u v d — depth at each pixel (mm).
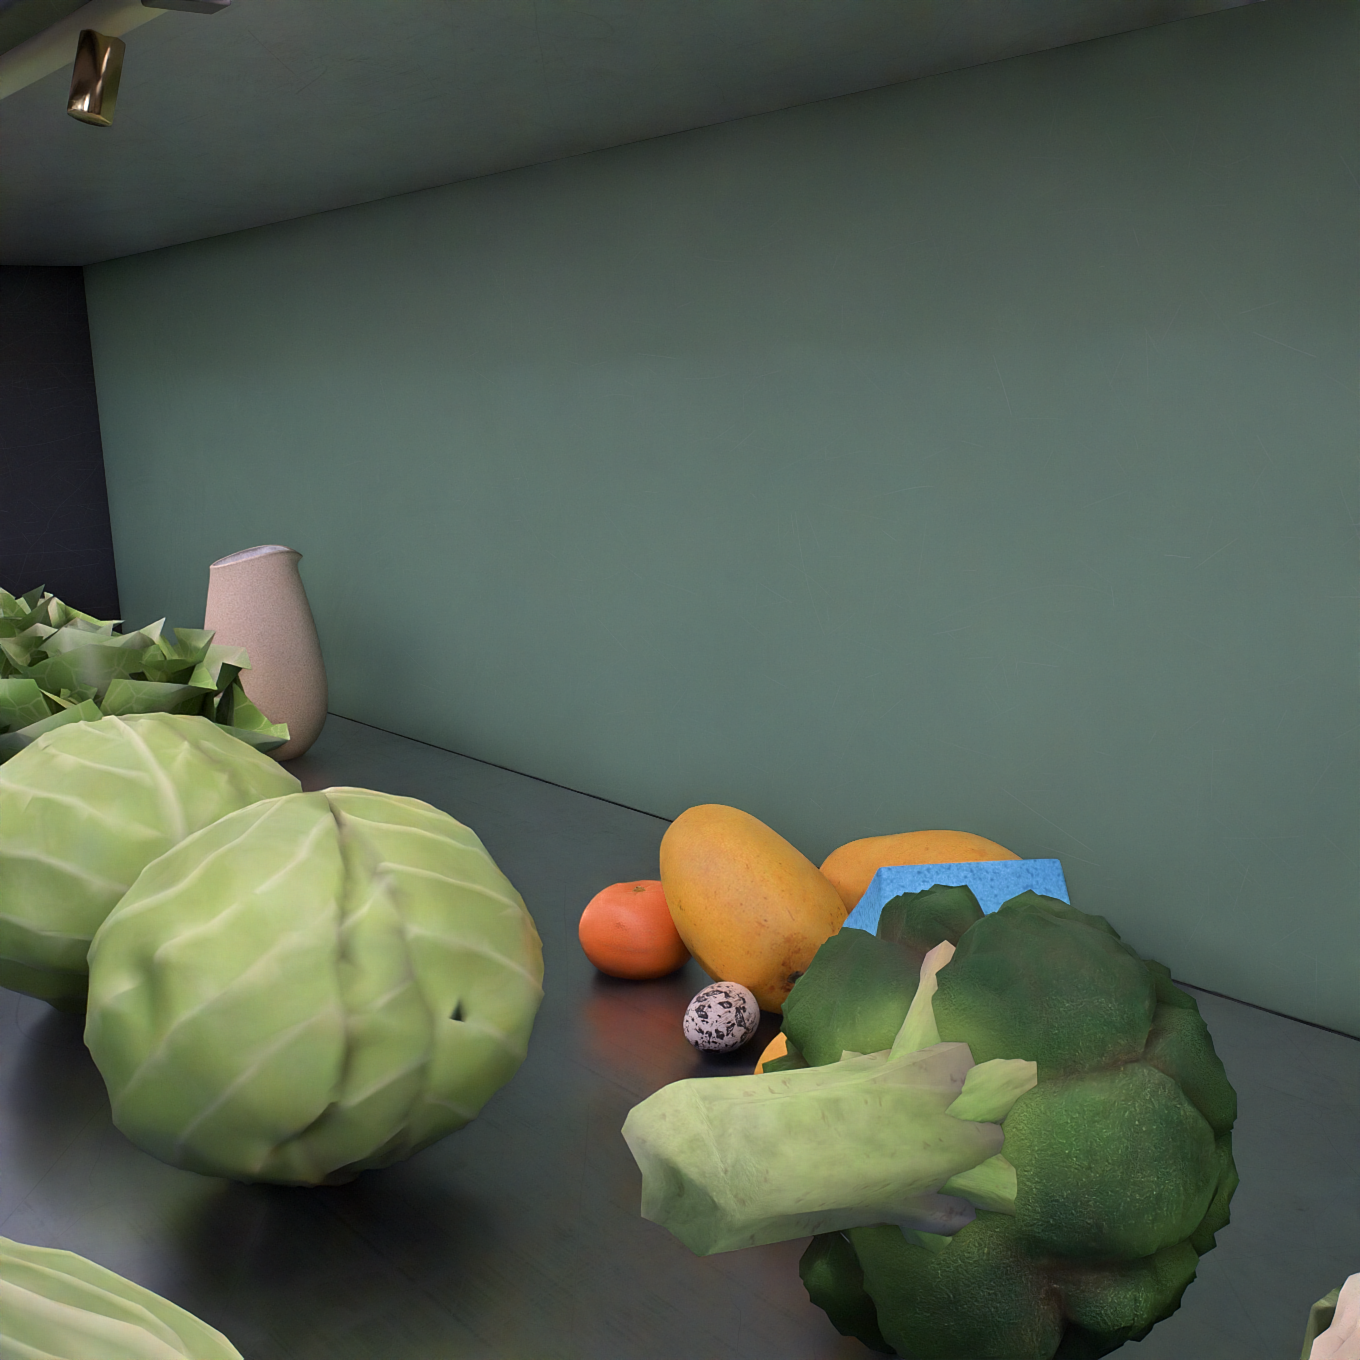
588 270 884
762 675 821
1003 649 691
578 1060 593
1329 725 576
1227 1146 377
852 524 752
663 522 866
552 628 969
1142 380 615
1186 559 612
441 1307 439
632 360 866
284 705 1057
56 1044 626
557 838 878
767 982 600
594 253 878
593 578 927
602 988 662
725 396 810
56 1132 551
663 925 659
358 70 615
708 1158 315
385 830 482
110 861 574
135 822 581
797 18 552
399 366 1067
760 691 824
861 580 753
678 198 815
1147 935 654
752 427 797
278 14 517
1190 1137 353
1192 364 597
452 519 1043
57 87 626
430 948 453
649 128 789
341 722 1200
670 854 636
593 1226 477
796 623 794
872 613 751
